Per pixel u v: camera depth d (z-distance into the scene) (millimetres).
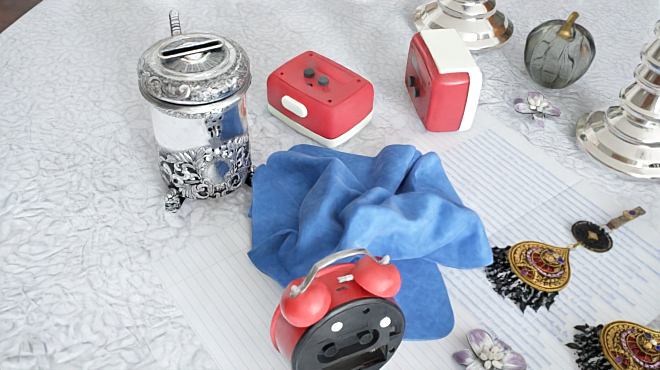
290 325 456
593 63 853
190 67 543
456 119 707
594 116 733
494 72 829
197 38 577
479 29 853
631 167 688
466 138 730
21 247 592
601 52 874
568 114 772
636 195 676
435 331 543
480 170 693
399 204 598
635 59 865
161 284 570
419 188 650
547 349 538
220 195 620
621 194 676
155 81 536
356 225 554
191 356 520
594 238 623
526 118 763
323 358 469
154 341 528
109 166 675
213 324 542
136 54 824
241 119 587
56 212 625
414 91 724
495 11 875
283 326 462
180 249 599
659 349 538
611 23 930
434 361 526
